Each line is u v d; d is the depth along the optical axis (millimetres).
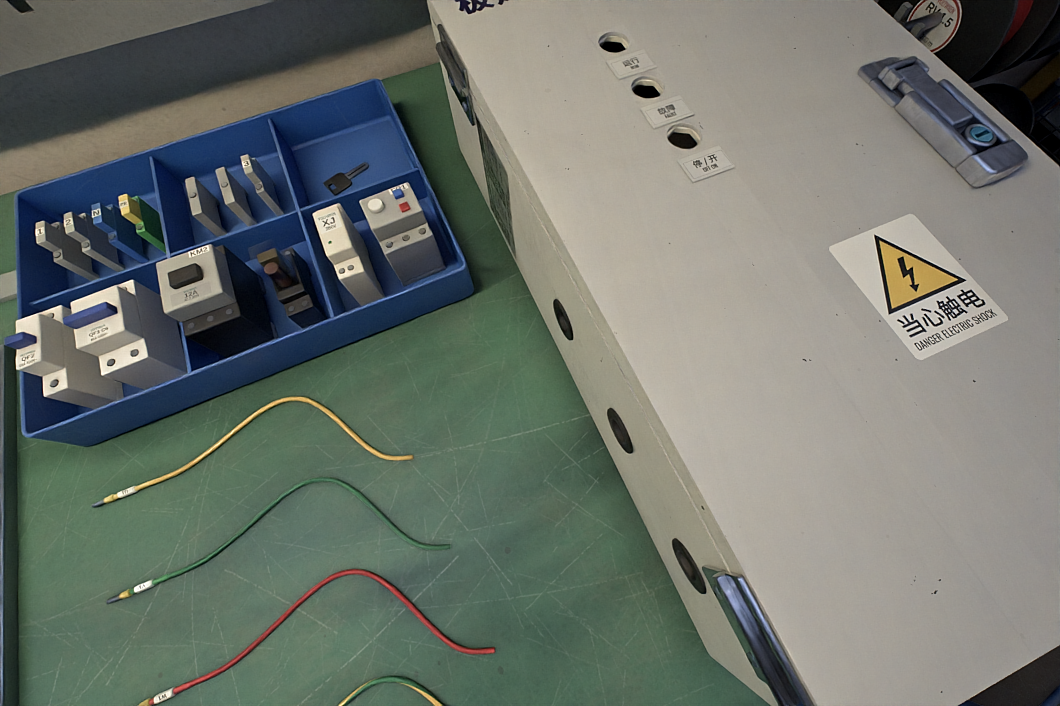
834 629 185
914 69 285
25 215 415
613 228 259
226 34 453
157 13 378
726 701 307
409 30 519
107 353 350
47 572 343
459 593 334
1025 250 249
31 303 381
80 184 433
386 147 489
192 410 388
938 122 268
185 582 339
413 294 379
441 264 422
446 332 412
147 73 455
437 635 321
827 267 247
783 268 248
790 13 325
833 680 178
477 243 447
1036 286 241
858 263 247
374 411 386
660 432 226
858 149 278
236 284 371
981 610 186
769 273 247
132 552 348
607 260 251
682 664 315
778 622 186
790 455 211
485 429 378
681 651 318
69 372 348
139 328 355
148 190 465
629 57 308
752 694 308
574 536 347
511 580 336
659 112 289
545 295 363
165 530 353
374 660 319
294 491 362
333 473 367
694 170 272
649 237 256
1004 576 191
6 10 342
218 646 324
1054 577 190
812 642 183
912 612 187
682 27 321
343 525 352
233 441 378
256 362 370
